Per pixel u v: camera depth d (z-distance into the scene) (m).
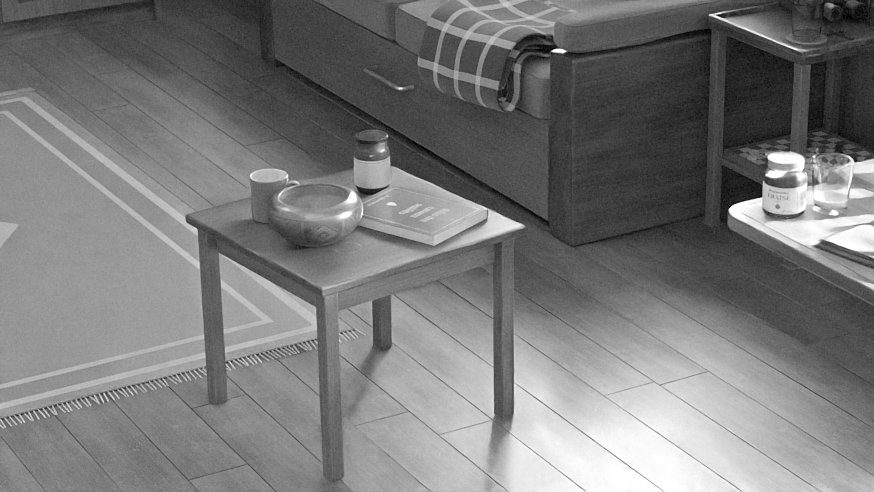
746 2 5.565
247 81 6.879
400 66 6.196
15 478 4.455
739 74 5.631
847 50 5.238
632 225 5.622
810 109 5.791
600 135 5.474
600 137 5.476
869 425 4.604
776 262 5.434
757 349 4.964
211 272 4.632
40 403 4.766
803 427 4.600
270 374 4.889
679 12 5.472
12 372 4.915
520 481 4.404
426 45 5.813
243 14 7.585
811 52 5.184
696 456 4.489
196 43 7.273
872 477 4.391
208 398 4.767
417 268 4.414
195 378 4.872
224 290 5.326
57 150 6.297
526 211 5.790
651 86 5.502
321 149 6.274
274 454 4.532
